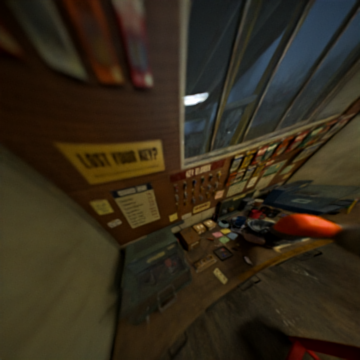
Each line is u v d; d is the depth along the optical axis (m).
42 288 0.350
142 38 0.362
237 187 1.045
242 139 0.894
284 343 1.002
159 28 0.379
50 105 0.361
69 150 0.409
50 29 0.318
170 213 0.846
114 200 0.576
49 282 0.365
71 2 0.317
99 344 0.497
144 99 0.418
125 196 0.587
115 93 0.386
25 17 0.309
